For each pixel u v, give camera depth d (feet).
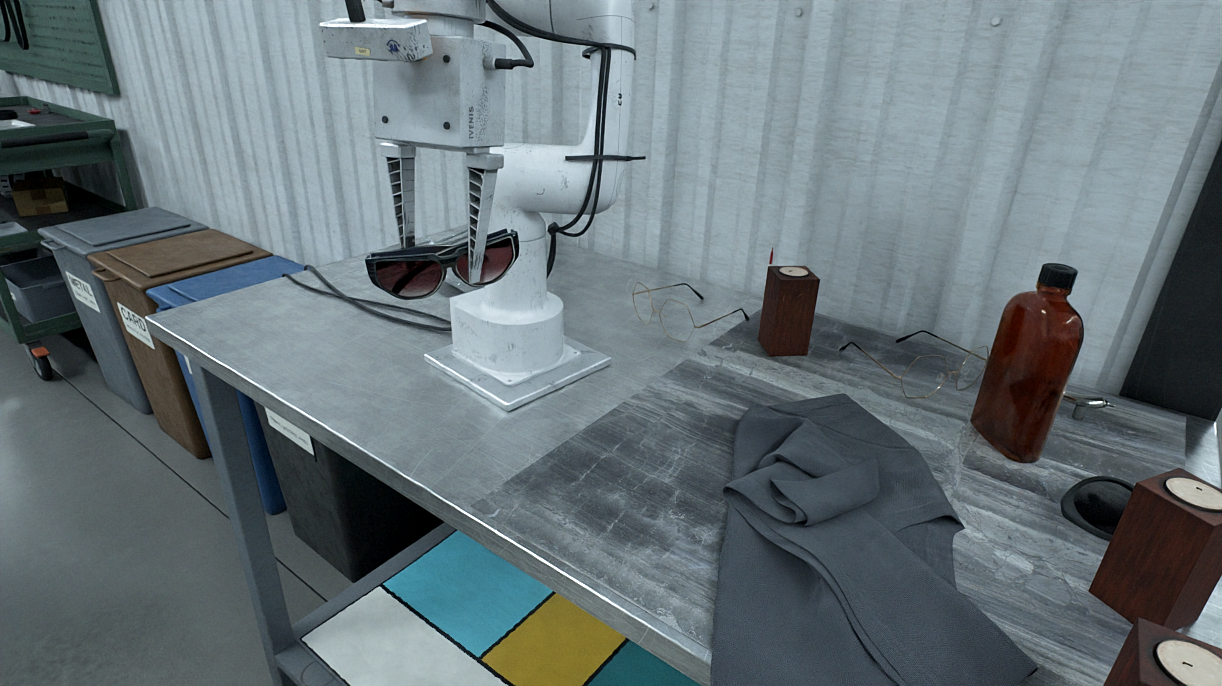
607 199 2.651
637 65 4.009
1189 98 2.596
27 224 8.757
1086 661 1.750
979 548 2.109
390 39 1.677
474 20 1.920
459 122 1.865
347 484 5.301
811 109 3.419
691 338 3.395
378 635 4.627
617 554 2.052
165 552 6.084
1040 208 3.022
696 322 3.566
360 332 3.374
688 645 1.770
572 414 2.747
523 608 4.859
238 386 3.025
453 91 1.849
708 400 2.861
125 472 7.081
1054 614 1.884
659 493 2.312
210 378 3.615
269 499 6.452
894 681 1.668
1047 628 1.841
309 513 5.830
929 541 2.125
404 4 1.823
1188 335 2.797
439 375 3.007
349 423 2.654
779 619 1.829
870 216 3.480
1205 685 1.248
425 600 4.904
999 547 2.115
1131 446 2.625
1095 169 2.856
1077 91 2.810
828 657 1.701
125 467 7.155
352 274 4.073
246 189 7.340
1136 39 2.643
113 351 7.773
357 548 5.620
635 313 3.653
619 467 2.436
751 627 1.785
